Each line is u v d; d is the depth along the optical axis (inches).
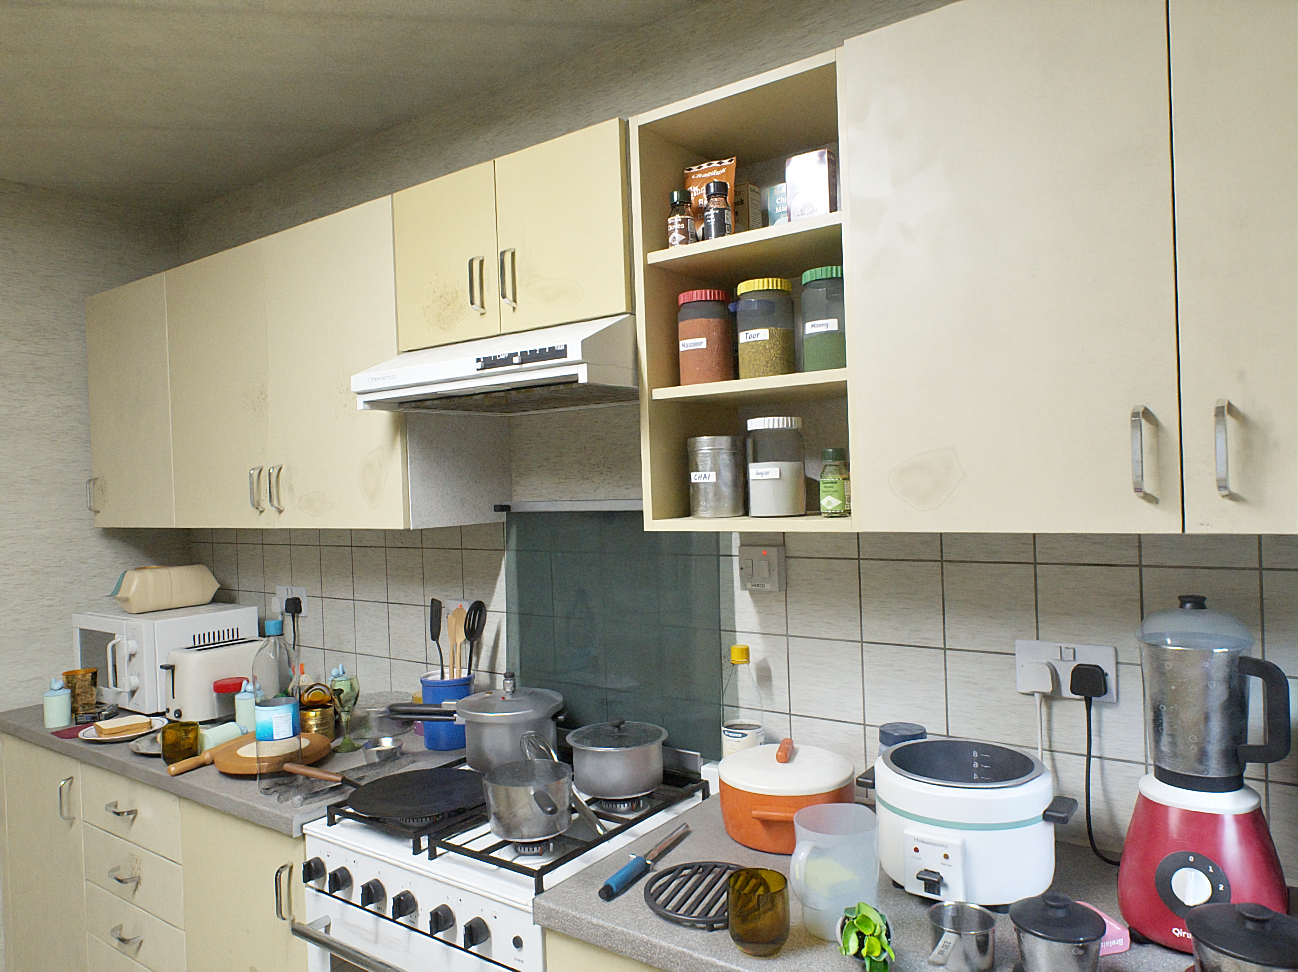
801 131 61.74
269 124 90.93
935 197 47.42
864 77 49.52
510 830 57.64
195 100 84.77
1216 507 40.40
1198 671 43.06
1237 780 43.54
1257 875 41.62
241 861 71.15
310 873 63.70
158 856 79.38
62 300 108.12
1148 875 43.53
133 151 96.72
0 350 102.87
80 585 108.97
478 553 87.13
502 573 85.26
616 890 50.96
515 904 52.85
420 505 75.40
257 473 86.63
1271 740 41.65
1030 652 57.01
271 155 99.32
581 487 79.14
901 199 48.50
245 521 88.15
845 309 51.42
